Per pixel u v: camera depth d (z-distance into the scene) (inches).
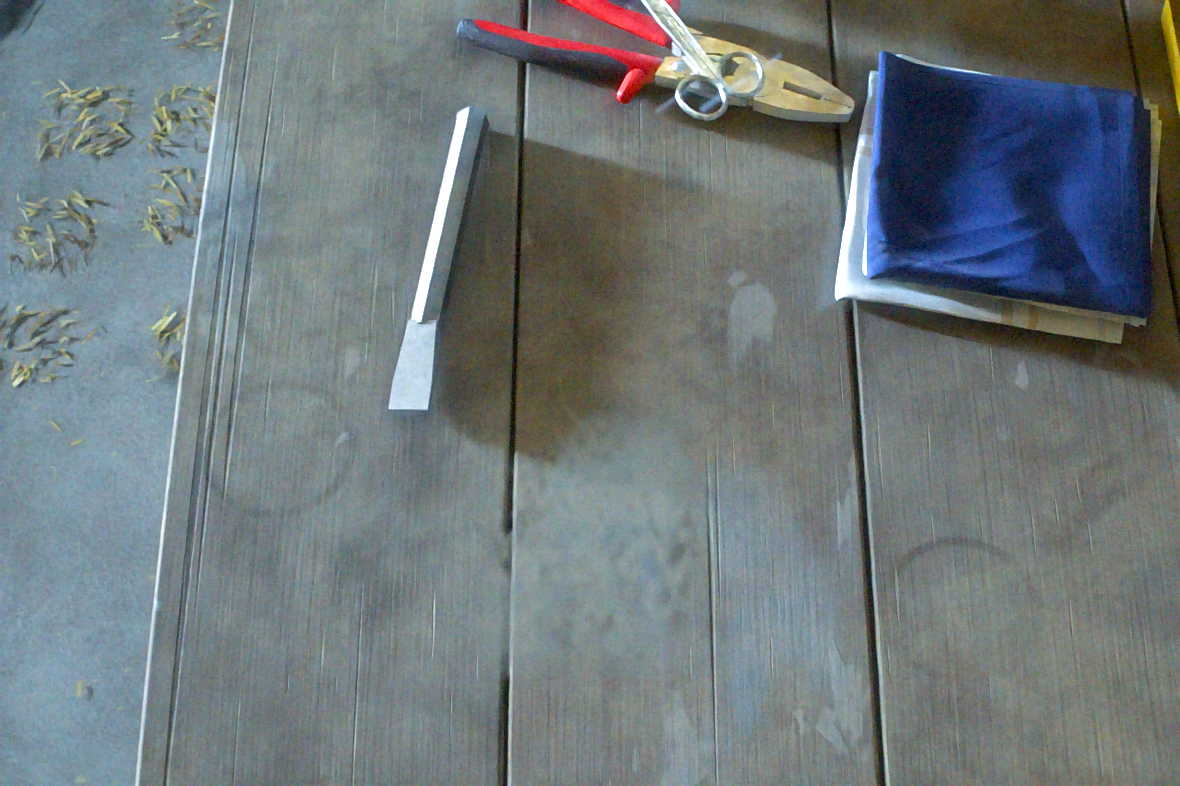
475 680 39.86
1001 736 39.68
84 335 84.66
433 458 42.24
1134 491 42.46
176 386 83.60
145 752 38.82
